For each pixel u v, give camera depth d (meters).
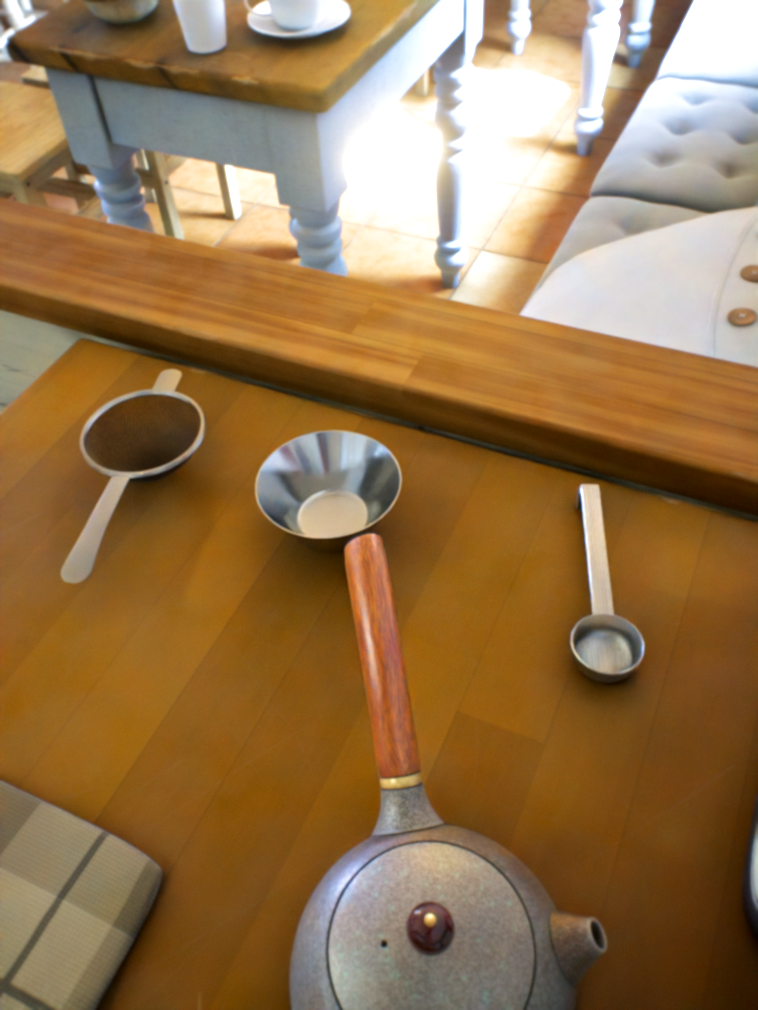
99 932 0.351
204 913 0.361
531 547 0.477
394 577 0.468
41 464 0.538
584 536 0.480
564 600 0.453
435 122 1.855
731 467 0.481
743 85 1.695
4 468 0.537
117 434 0.533
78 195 2.092
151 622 0.457
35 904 0.358
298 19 1.278
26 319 0.675
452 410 0.534
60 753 0.411
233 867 0.373
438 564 0.473
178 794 0.395
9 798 0.390
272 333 0.580
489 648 0.437
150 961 0.350
